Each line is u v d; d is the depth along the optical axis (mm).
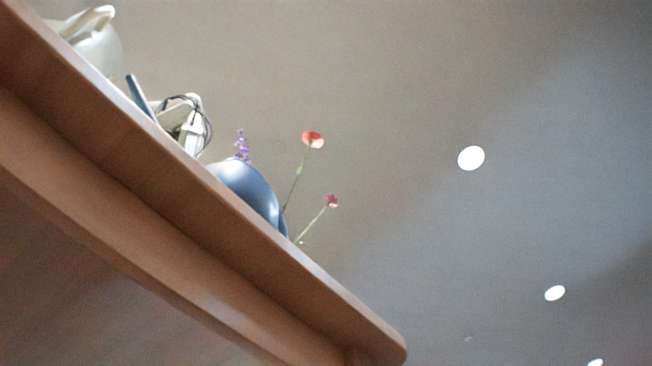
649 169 2484
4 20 278
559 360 3839
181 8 1896
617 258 2979
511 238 2805
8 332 511
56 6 1856
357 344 519
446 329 3409
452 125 2286
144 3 1874
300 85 2138
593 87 2149
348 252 2842
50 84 310
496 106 2219
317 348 475
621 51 2023
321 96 2176
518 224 2730
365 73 2105
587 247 2889
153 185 369
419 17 1942
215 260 418
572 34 1978
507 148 2378
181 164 359
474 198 2590
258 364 544
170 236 382
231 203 389
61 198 300
